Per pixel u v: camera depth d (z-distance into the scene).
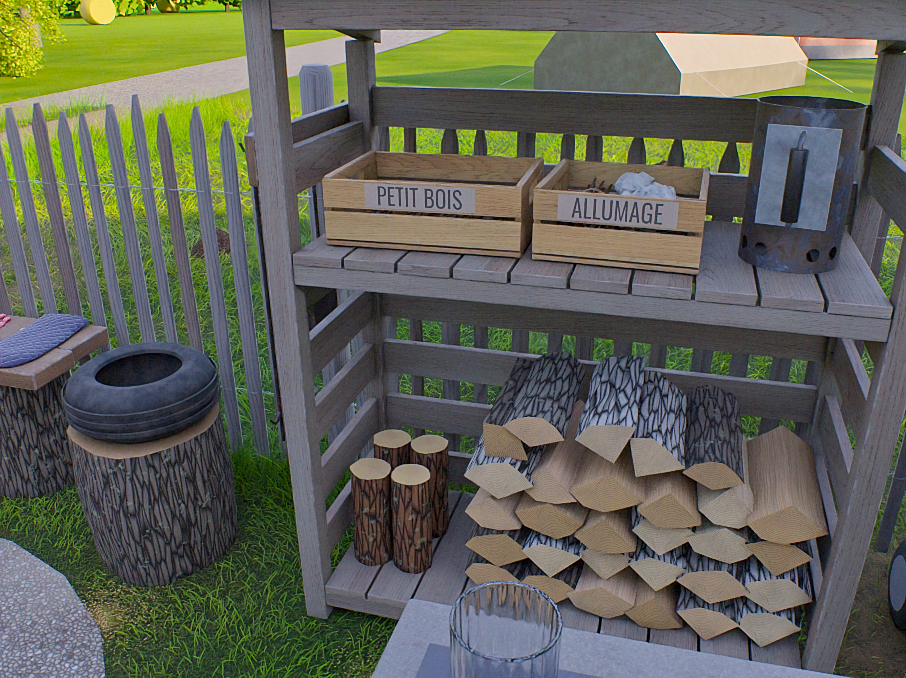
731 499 1.451
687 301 1.259
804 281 1.277
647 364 2.971
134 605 1.809
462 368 1.911
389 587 1.725
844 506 1.346
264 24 1.260
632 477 1.532
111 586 1.867
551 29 1.151
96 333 2.178
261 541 2.027
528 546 1.606
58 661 1.643
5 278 3.882
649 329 1.743
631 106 1.567
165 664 1.647
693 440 1.519
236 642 1.707
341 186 1.403
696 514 1.474
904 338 1.183
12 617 1.760
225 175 2.009
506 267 1.344
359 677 1.616
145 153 2.047
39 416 2.135
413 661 0.558
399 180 1.655
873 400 1.240
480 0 1.162
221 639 1.715
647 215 1.280
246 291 2.132
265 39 1.270
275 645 1.700
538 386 1.606
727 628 1.541
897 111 1.420
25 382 1.955
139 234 4.607
